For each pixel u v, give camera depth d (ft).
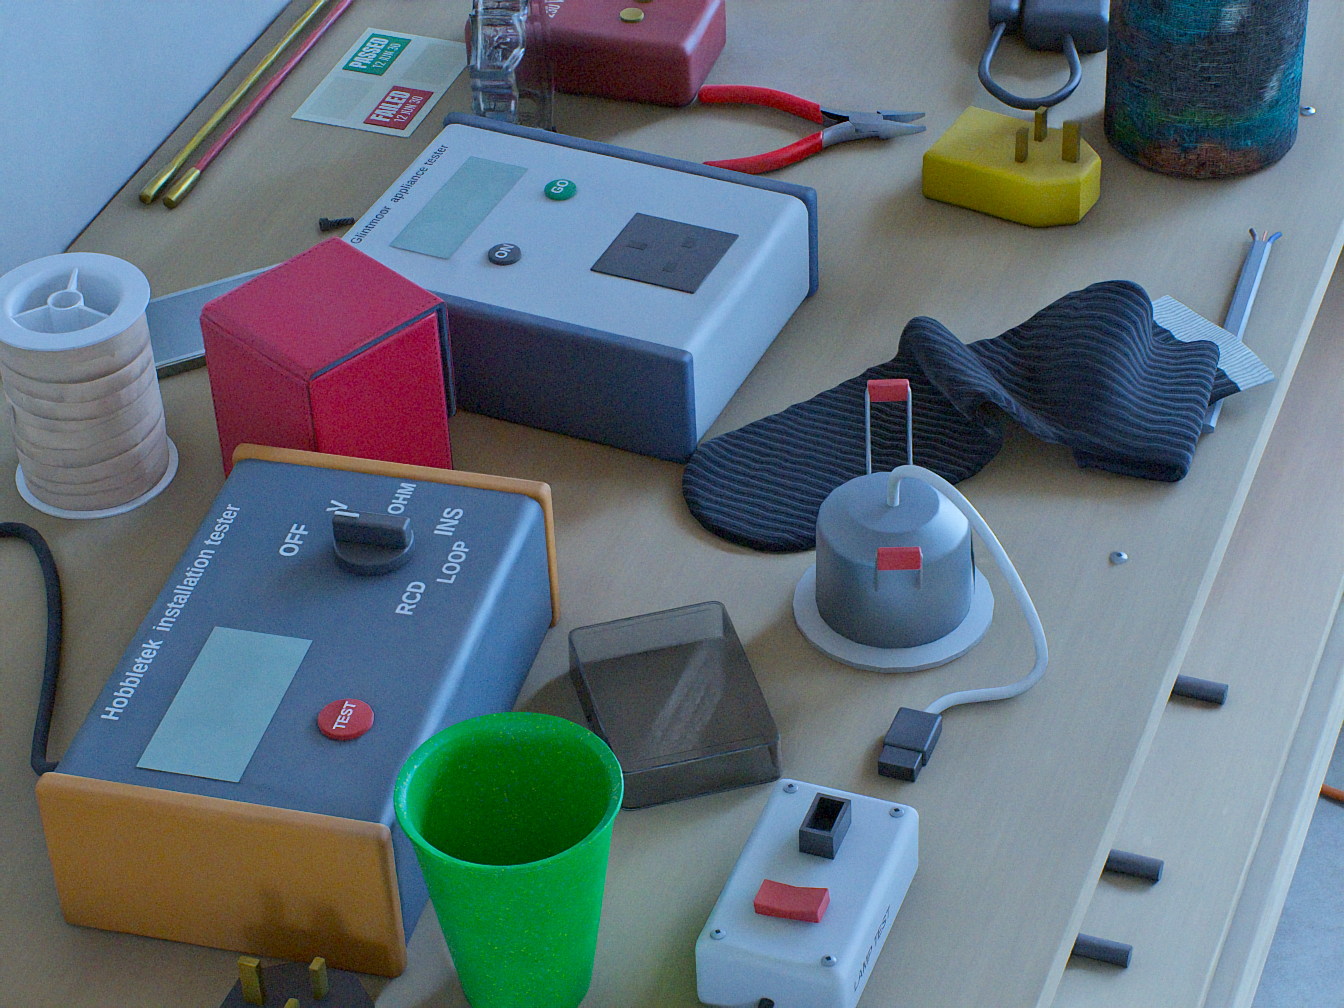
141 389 4.894
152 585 4.826
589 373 4.960
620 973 4.177
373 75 5.938
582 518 4.908
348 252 4.862
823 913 4.073
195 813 4.084
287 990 4.070
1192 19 5.368
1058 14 5.852
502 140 5.380
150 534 4.921
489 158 5.338
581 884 3.935
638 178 5.273
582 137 5.747
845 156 5.663
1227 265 5.357
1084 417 4.944
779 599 4.742
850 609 4.607
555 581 4.664
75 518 4.954
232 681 4.274
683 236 5.130
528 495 4.559
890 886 4.148
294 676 4.279
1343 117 5.695
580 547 4.854
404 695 4.241
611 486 4.966
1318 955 7.938
